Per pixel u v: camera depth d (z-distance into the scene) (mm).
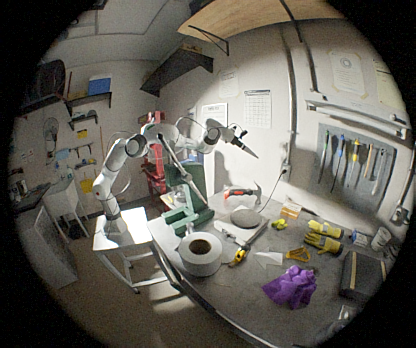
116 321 337
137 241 644
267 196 951
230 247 532
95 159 1582
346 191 466
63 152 1023
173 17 644
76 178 1355
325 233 470
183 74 1347
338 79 342
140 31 744
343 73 295
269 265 411
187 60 952
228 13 378
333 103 351
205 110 1218
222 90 1012
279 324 152
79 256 833
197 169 647
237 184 1154
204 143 700
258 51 645
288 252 435
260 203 863
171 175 559
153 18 579
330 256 341
